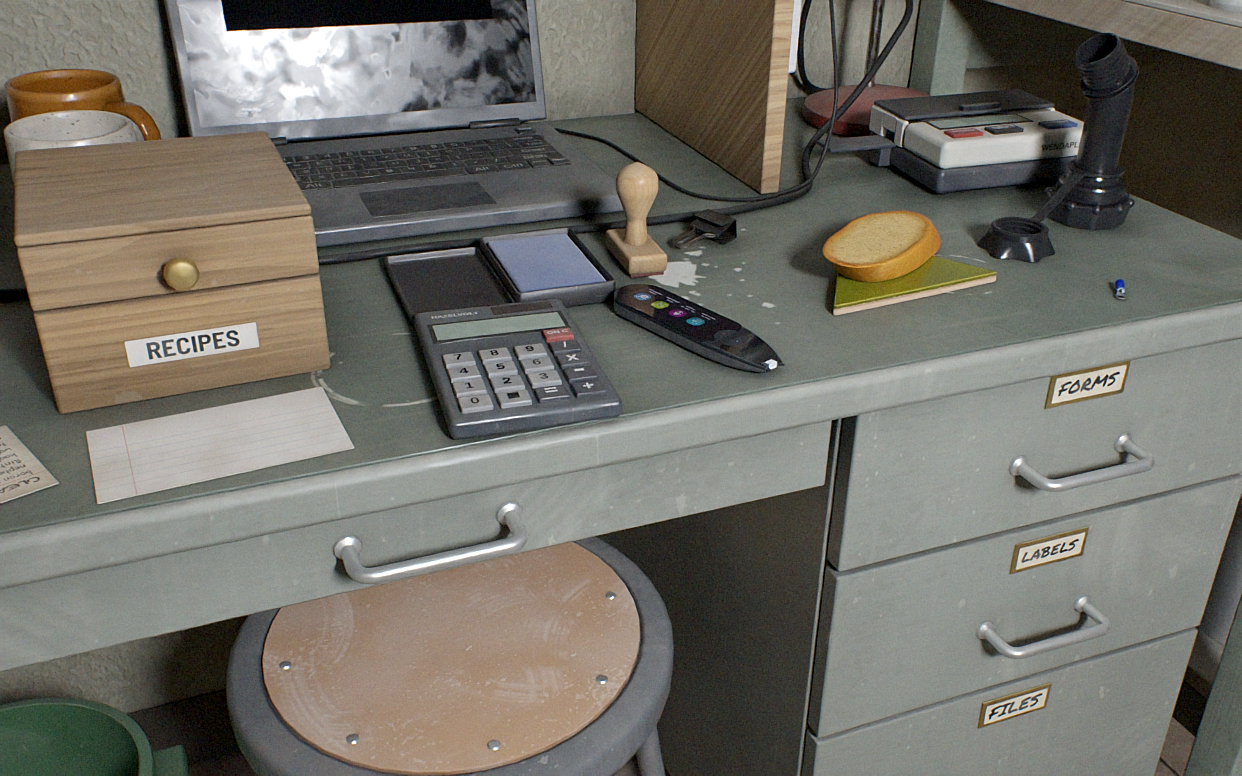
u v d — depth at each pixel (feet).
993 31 4.406
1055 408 2.759
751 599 3.208
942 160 3.279
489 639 3.065
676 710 3.944
